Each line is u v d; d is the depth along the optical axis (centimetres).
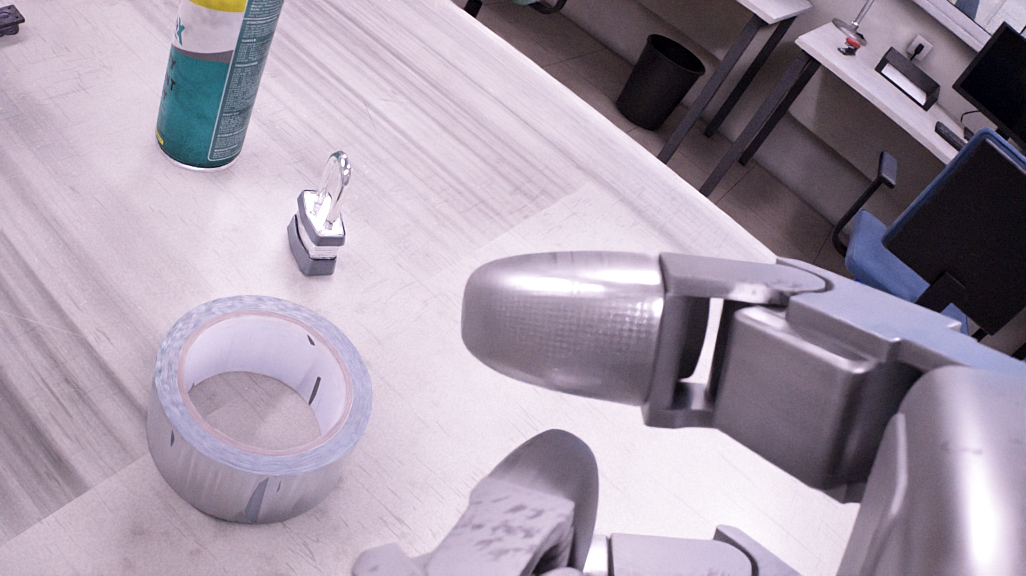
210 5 40.8
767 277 11.8
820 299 10.9
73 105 47.9
